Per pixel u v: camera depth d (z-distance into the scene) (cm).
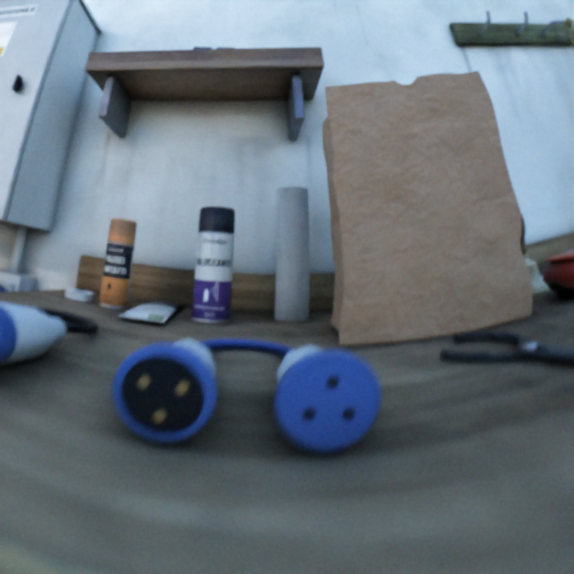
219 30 101.6
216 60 75.5
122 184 80.6
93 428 11.9
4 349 15.2
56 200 79.5
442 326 26.7
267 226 69.7
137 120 89.7
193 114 88.1
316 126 80.4
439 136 39.1
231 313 55.5
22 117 71.7
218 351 30.0
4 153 67.3
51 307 41.2
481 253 29.3
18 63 80.8
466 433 8.3
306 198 59.3
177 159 82.0
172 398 12.5
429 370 17.8
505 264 27.3
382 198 38.2
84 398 15.4
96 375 19.7
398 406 13.2
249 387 19.7
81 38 97.1
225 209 56.4
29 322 19.3
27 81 77.1
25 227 73.9
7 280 63.6
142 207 76.7
